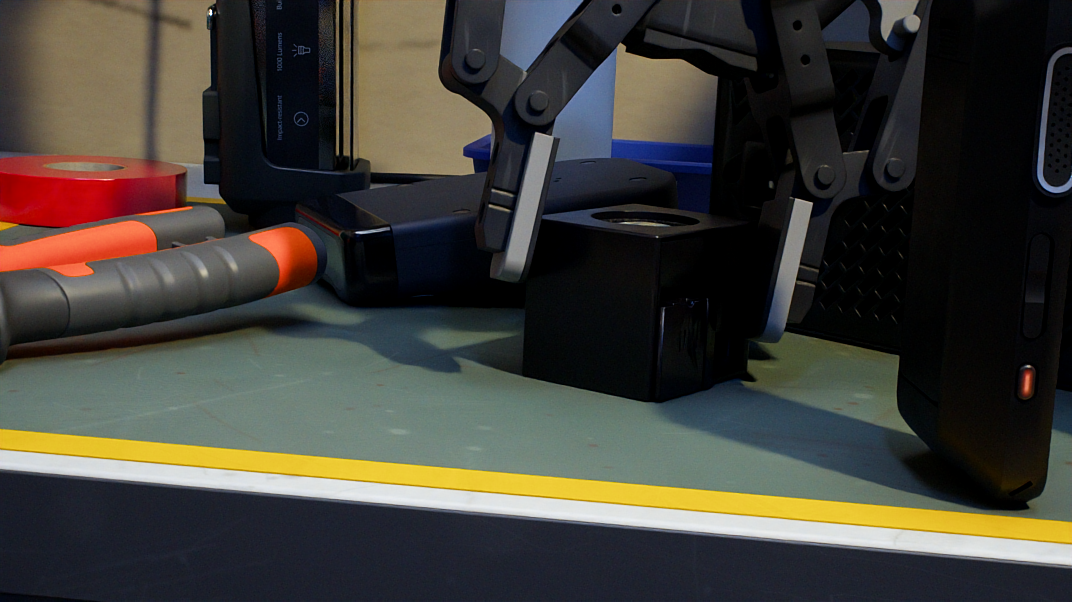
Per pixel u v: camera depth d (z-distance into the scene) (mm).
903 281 556
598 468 418
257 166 722
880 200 559
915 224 425
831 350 562
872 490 411
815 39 490
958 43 398
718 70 504
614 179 631
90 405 452
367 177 741
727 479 414
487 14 480
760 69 497
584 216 505
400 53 940
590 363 492
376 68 943
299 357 516
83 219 723
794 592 377
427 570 388
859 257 612
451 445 431
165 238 568
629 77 925
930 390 409
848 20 906
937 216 408
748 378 518
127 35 959
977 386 396
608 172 645
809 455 438
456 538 386
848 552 374
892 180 499
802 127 494
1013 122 385
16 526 399
